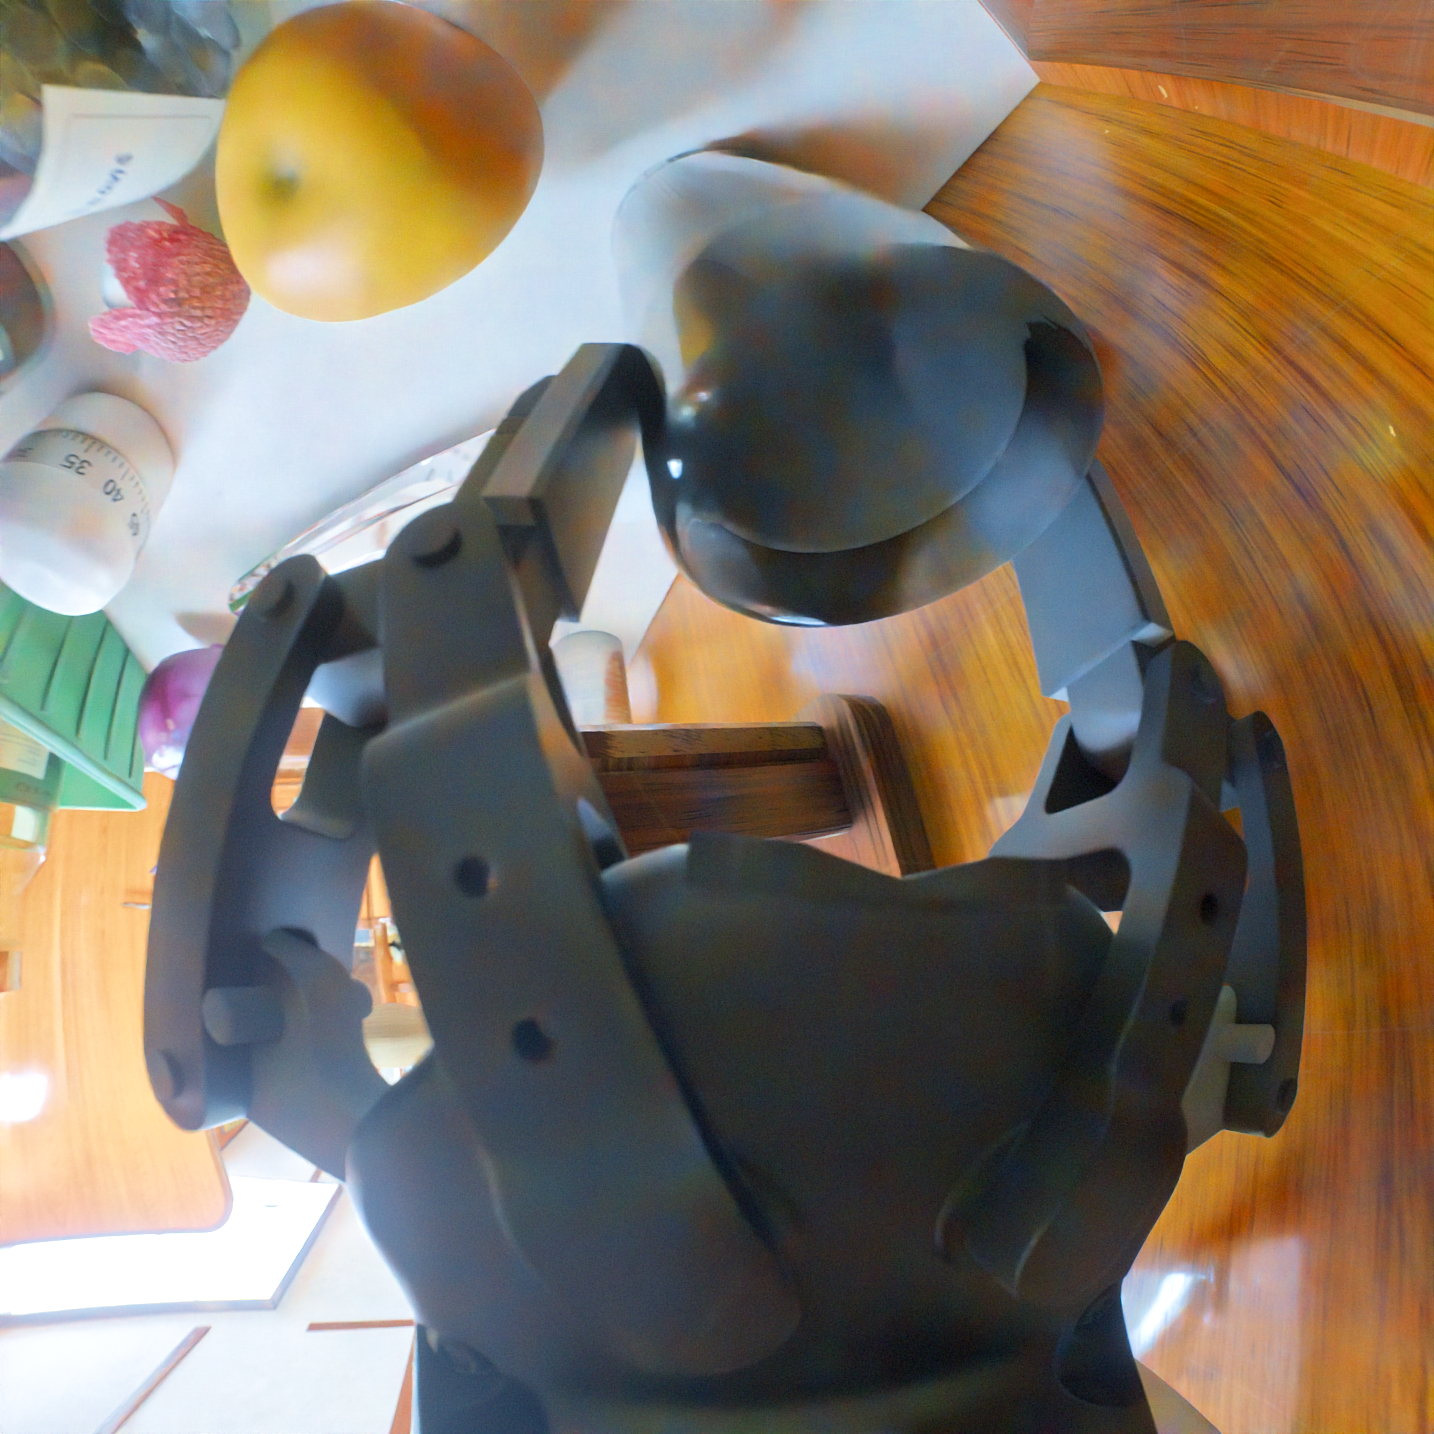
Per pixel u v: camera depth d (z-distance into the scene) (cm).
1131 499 6.7
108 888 39.9
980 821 10.3
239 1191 54.8
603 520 6.2
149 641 13.2
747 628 19.1
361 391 10.4
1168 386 5.3
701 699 23.0
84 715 8.3
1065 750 5.8
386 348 9.5
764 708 18.2
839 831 11.8
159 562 10.4
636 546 22.3
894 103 5.1
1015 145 5.2
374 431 12.1
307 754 24.7
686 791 10.2
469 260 5.8
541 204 7.2
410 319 9.0
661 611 27.4
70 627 6.8
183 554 11.1
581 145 5.8
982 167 6.4
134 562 6.9
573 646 27.2
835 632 14.6
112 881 41.3
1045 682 6.4
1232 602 5.3
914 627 11.9
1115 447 6.7
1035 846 5.1
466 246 5.3
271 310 5.9
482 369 11.8
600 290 10.5
